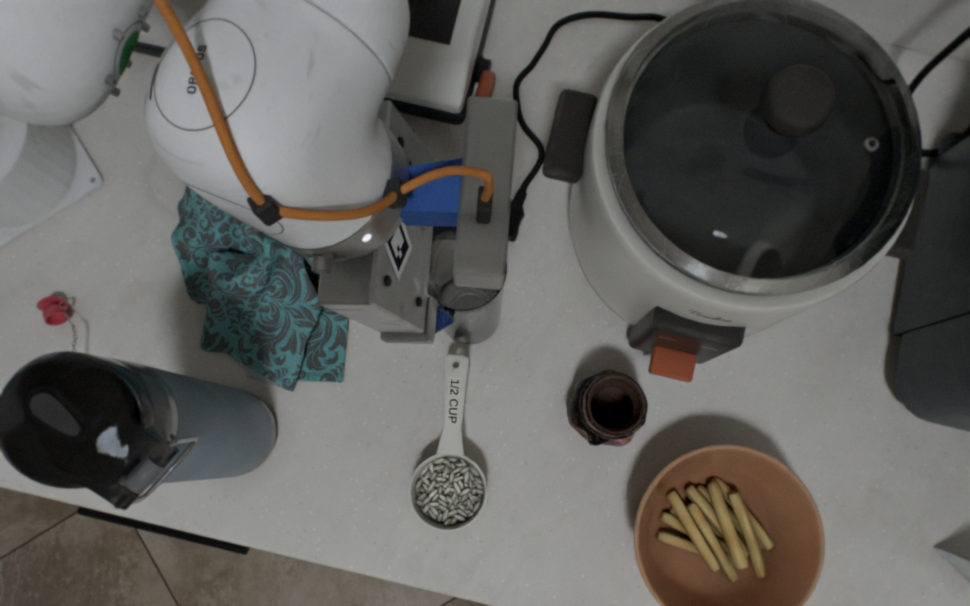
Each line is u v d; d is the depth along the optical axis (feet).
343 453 2.032
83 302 2.076
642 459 2.034
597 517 2.016
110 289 2.080
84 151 2.107
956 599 1.996
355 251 1.081
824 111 1.317
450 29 1.911
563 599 1.991
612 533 2.011
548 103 2.147
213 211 1.976
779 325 2.077
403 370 2.058
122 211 2.106
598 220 1.617
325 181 0.888
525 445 2.037
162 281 2.083
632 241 1.532
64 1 0.731
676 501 1.930
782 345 2.071
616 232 1.545
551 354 2.065
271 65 0.789
